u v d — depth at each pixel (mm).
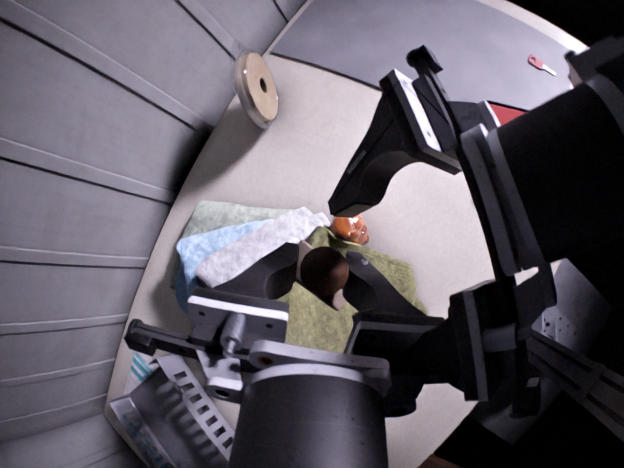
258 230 375
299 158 446
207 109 491
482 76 363
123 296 528
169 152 470
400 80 112
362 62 426
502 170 76
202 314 116
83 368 473
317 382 86
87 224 382
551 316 494
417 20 403
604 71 52
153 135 420
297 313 332
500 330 81
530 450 781
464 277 356
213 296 118
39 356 351
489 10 360
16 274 277
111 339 538
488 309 94
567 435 722
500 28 353
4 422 254
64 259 358
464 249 360
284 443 68
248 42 469
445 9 388
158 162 460
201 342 114
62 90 241
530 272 325
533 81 333
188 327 481
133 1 247
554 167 62
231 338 103
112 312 514
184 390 468
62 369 416
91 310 456
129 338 110
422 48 119
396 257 388
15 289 280
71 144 295
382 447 75
